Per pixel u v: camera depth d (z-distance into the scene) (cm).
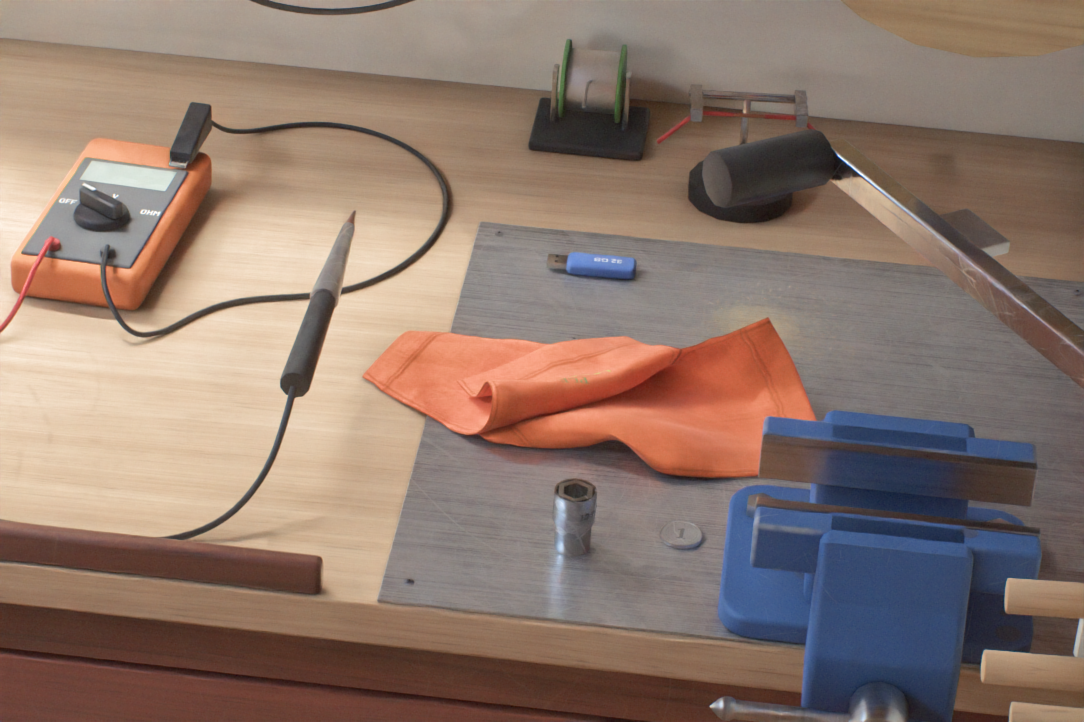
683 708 161.7
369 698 164.2
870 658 143.8
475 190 196.5
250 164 198.1
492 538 162.8
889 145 204.5
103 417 171.5
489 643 158.1
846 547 142.8
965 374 179.4
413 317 182.5
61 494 164.8
